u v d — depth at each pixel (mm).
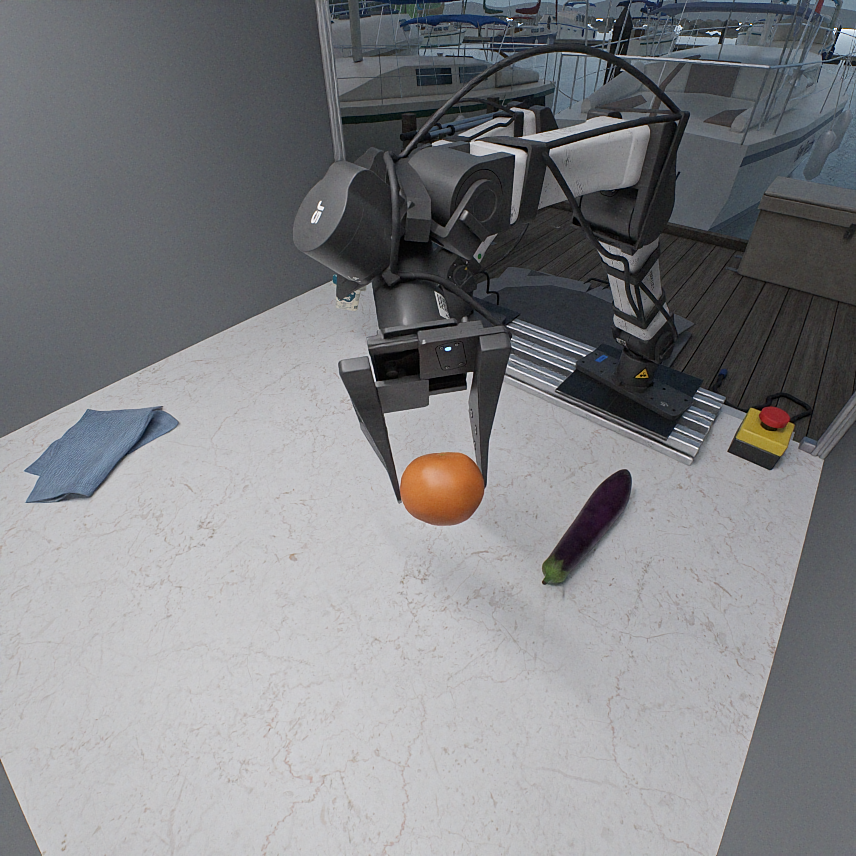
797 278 2921
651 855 388
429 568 601
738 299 2862
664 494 686
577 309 2488
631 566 599
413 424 807
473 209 342
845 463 621
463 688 493
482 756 446
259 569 601
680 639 528
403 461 742
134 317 885
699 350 2435
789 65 3963
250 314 1085
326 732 463
